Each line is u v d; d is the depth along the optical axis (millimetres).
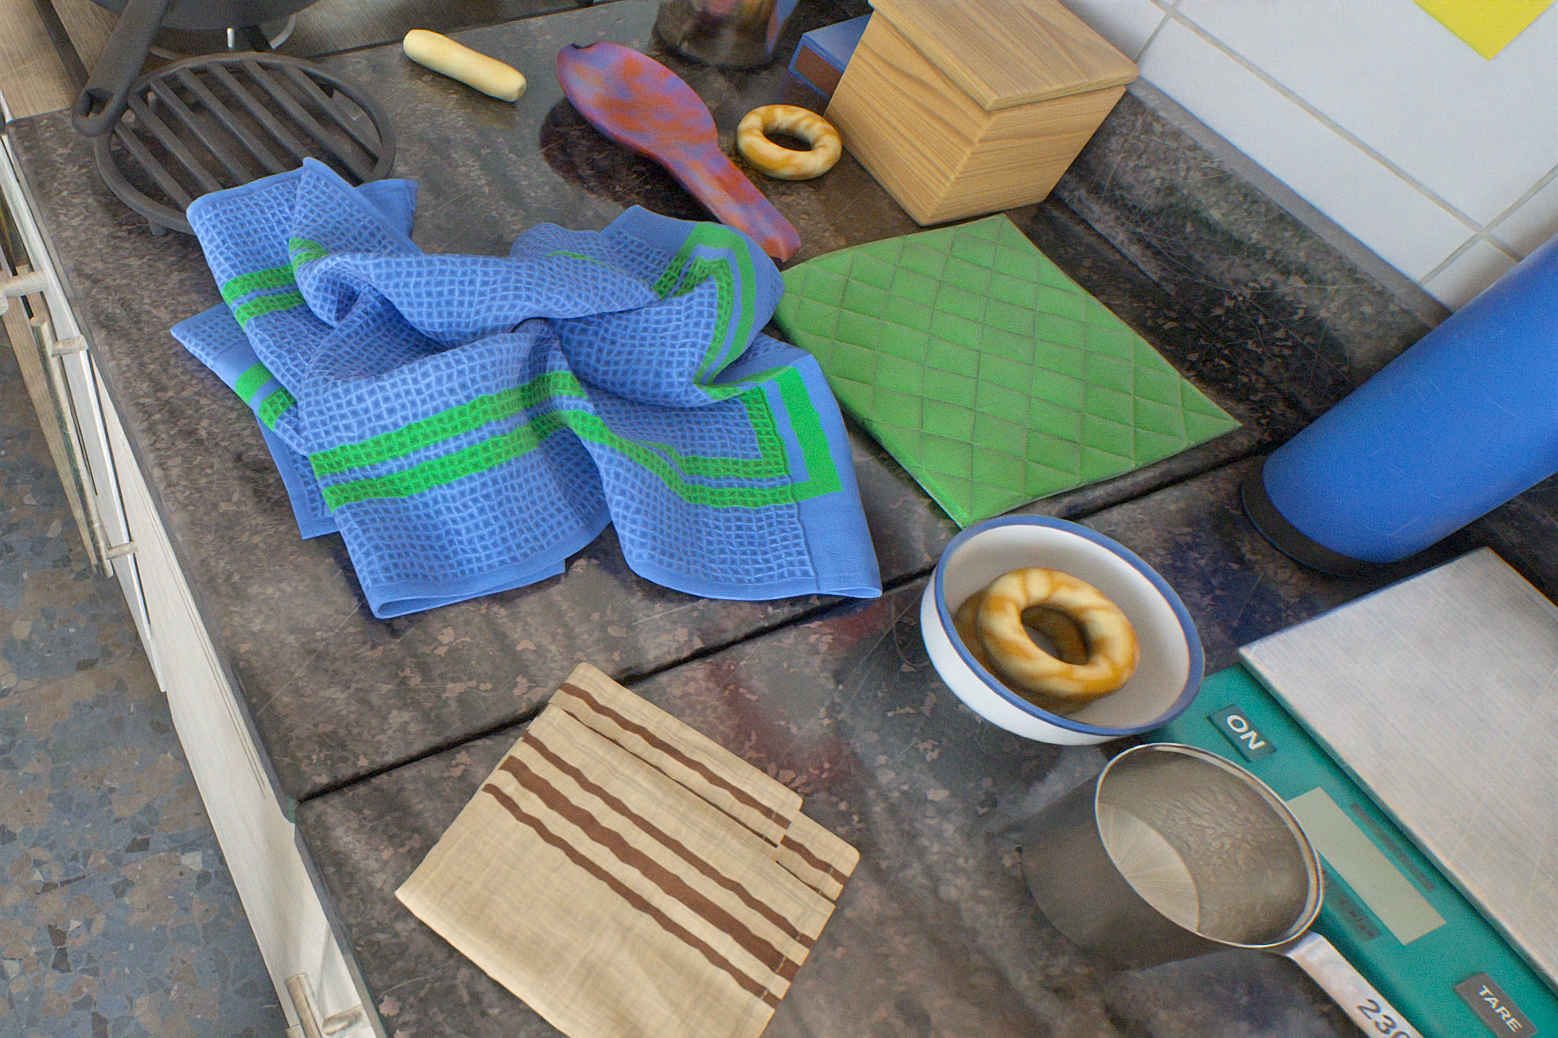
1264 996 392
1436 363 424
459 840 406
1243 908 386
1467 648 442
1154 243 587
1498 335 401
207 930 1289
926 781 432
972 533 437
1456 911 390
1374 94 492
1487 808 405
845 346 549
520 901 396
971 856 416
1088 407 535
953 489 503
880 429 520
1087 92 558
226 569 473
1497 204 465
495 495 464
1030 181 605
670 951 388
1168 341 571
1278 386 553
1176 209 571
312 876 426
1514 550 483
